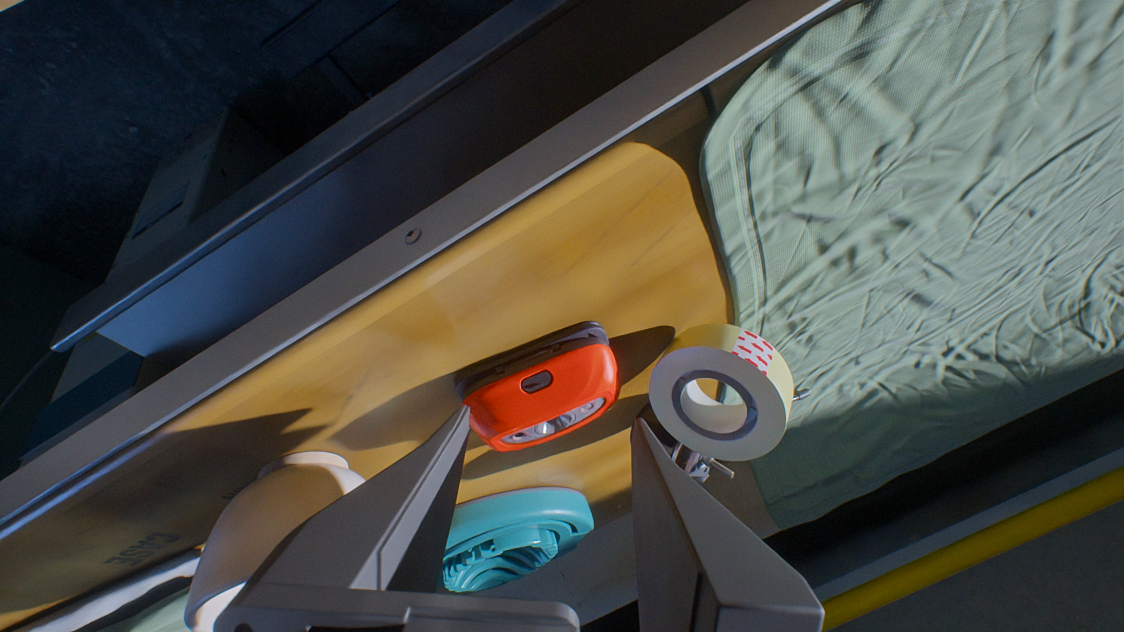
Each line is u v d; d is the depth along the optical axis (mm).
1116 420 418
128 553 199
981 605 544
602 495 326
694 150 143
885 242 209
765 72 131
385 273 143
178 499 183
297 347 150
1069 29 155
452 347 171
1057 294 315
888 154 170
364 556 92
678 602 106
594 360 178
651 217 157
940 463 474
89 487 164
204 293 469
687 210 159
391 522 102
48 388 900
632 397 240
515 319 171
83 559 192
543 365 176
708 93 134
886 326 273
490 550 265
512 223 141
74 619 206
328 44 751
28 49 770
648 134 134
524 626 82
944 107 162
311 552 92
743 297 205
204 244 400
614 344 202
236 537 152
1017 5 141
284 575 86
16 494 167
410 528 111
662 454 140
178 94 873
